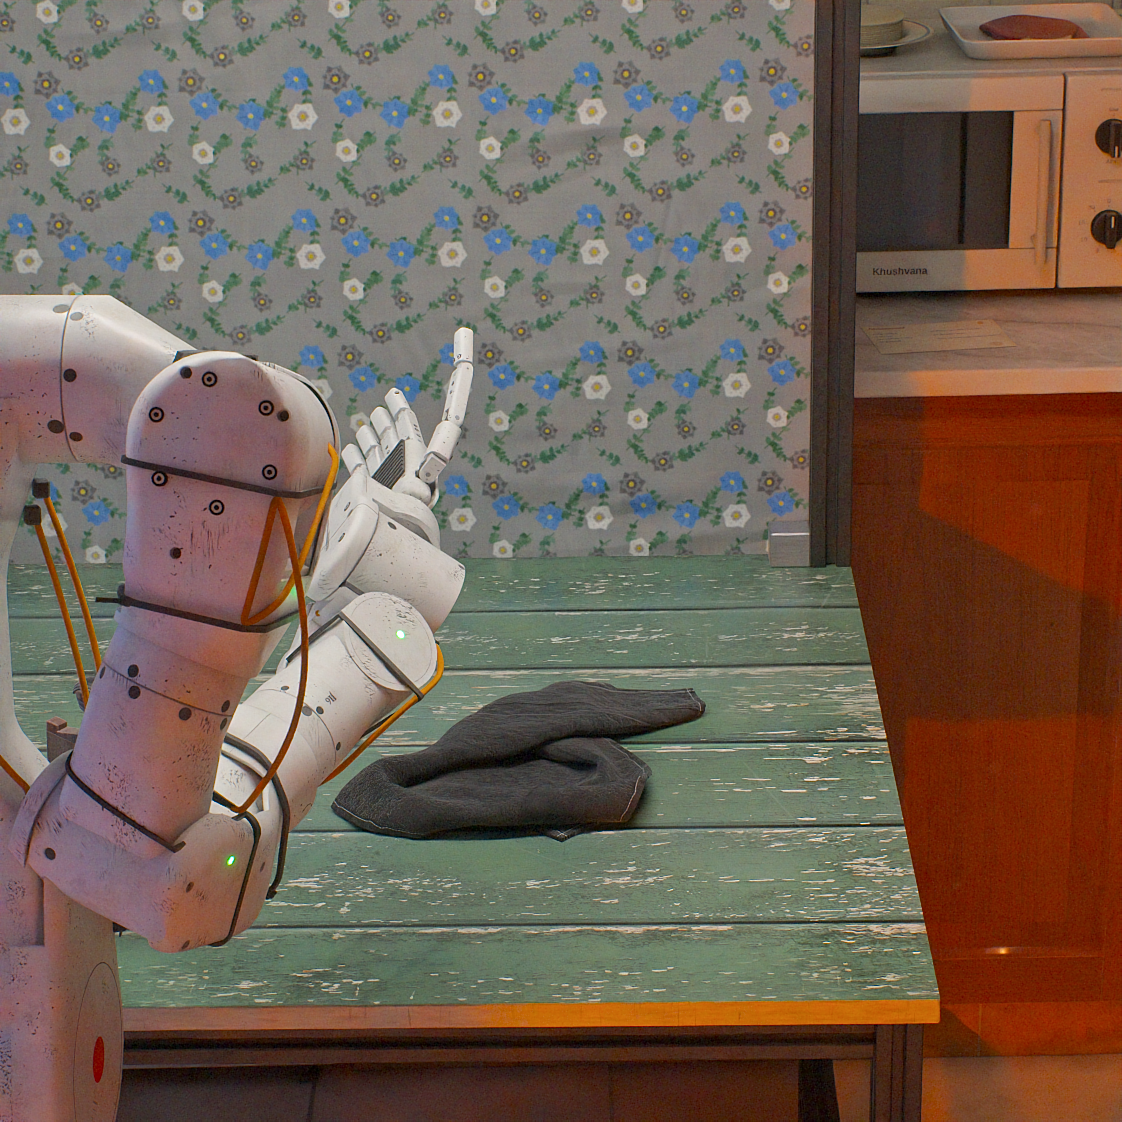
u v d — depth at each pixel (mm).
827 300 2676
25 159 2680
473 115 2656
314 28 2629
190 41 2635
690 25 2621
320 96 2652
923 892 3257
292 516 1641
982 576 3112
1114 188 3163
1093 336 3081
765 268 2707
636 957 2075
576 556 2820
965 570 3109
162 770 1683
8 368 1665
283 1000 2028
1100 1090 3324
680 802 2308
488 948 2092
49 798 1731
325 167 2678
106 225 2702
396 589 1999
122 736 1680
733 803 2304
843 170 2629
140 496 1640
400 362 2748
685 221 2691
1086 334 3089
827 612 2673
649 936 2103
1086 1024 3380
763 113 2651
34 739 2448
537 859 2221
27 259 2716
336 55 2638
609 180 2677
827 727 2436
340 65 2641
